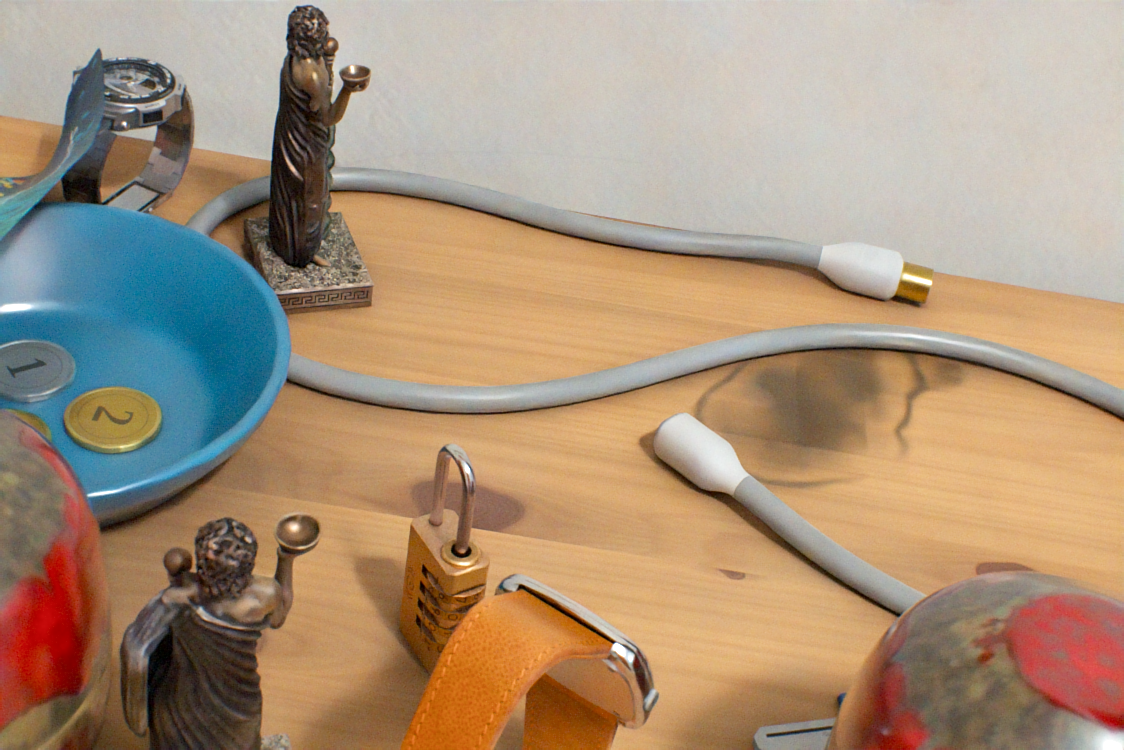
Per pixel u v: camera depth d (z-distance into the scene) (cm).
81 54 55.7
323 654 38.9
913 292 53.4
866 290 53.5
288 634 39.2
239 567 29.1
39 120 57.3
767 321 52.1
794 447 47.3
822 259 53.7
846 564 42.8
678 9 53.0
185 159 52.9
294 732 37.0
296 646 39.0
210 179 53.9
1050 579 32.1
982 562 44.7
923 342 51.4
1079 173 55.3
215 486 42.8
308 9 44.9
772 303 52.9
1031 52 52.9
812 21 52.9
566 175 56.9
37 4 54.7
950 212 56.6
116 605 39.2
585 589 41.8
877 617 42.5
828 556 43.0
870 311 53.4
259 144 57.2
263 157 57.5
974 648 30.0
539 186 57.3
